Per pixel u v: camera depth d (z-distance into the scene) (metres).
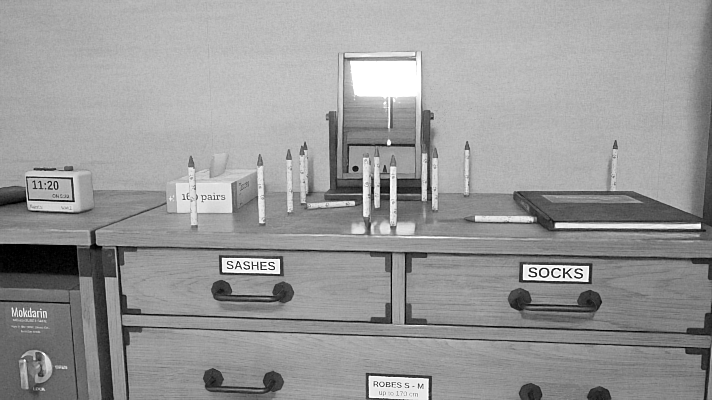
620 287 0.862
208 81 1.332
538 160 1.269
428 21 1.255
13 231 0.956
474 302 0.891
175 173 1.373
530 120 1.259
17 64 1.382
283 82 1.312
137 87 1.355
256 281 0.930
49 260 1.187
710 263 0.840
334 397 0.942
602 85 1.231
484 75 1.257
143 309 0.960
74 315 1.001
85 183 1.089
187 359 0.964
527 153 1.269
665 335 0.863
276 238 0.903
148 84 1.350
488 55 1.250
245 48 1.311
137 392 0.984
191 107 1.346
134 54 1.344
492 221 0.963
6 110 1.402
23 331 1.019
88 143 1.389
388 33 1.269
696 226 0.886
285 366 0.944
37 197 1.094
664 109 1.223
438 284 0.894
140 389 0.982
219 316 0.952
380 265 0.901
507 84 1.254
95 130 1.382
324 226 0.947
